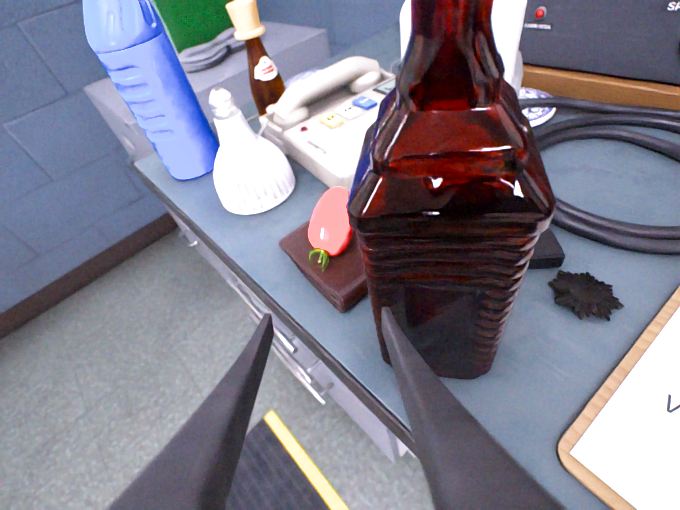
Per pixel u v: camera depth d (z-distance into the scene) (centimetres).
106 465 99.6
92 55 119.5
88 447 104.2
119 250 155.8
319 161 39.6
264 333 14.8
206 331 124.8
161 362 119.5
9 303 137.1
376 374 25.5
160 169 52.8
